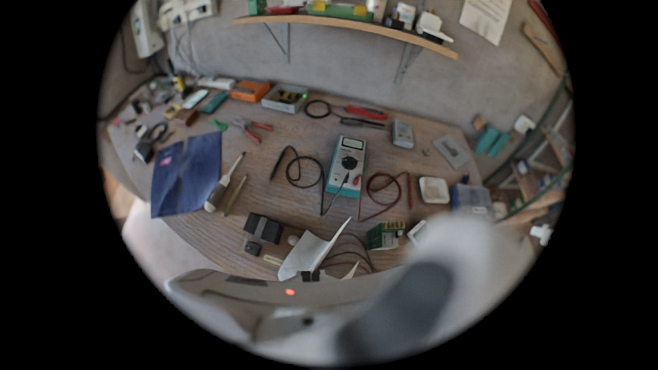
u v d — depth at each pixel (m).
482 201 0.338
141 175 0.266
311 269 0.129
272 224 0.262
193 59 0.681
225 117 0.533
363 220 0.340
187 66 0.723
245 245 0.250
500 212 0.721
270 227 0.257
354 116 0.619
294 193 0.375
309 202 0.363
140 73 0.617
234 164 0.392
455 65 0.487
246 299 0.051
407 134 0.539
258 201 0.342
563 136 0.371
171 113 0.499
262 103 0.589
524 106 0.456
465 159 0.506
